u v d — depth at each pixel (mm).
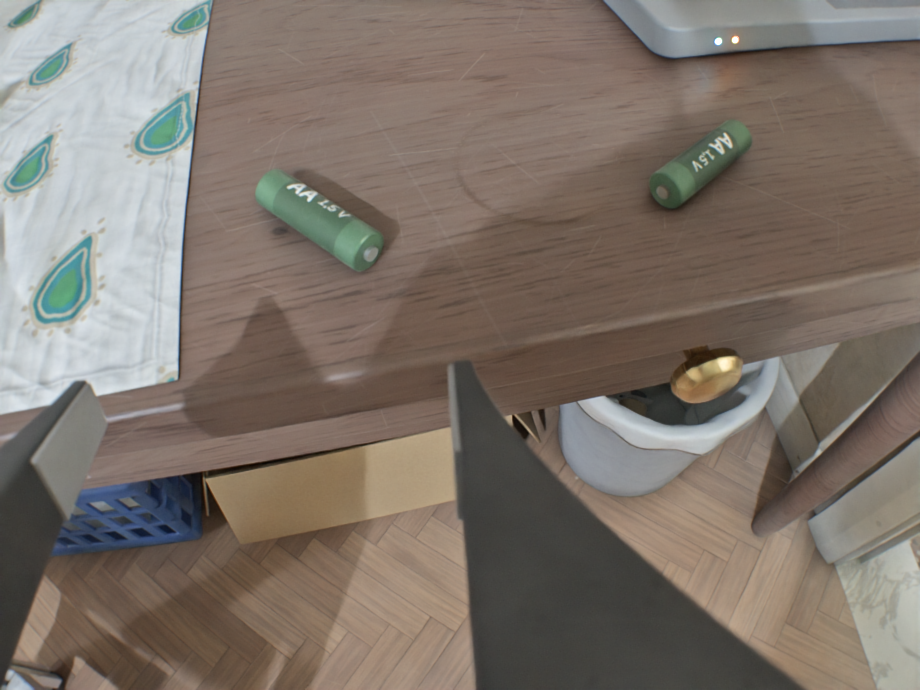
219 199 233
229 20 305
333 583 867
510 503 95
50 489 112
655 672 67
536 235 220
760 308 209
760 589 839
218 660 806
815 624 804
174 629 827
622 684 66
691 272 211
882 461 723
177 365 194
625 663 69
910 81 278
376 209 228
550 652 71
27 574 100
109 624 826
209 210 231
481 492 98
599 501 922
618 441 743
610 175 235
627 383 331
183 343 200
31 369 194
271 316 205
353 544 897
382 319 203
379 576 872
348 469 810
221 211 230
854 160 242
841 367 791
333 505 844
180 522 833
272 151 246
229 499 799
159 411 188
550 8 300
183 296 210
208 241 222
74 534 803
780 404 945
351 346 198
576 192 230
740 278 209
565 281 209
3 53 312
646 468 789
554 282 209
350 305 206
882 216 225
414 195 231
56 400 125
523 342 198
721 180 234
